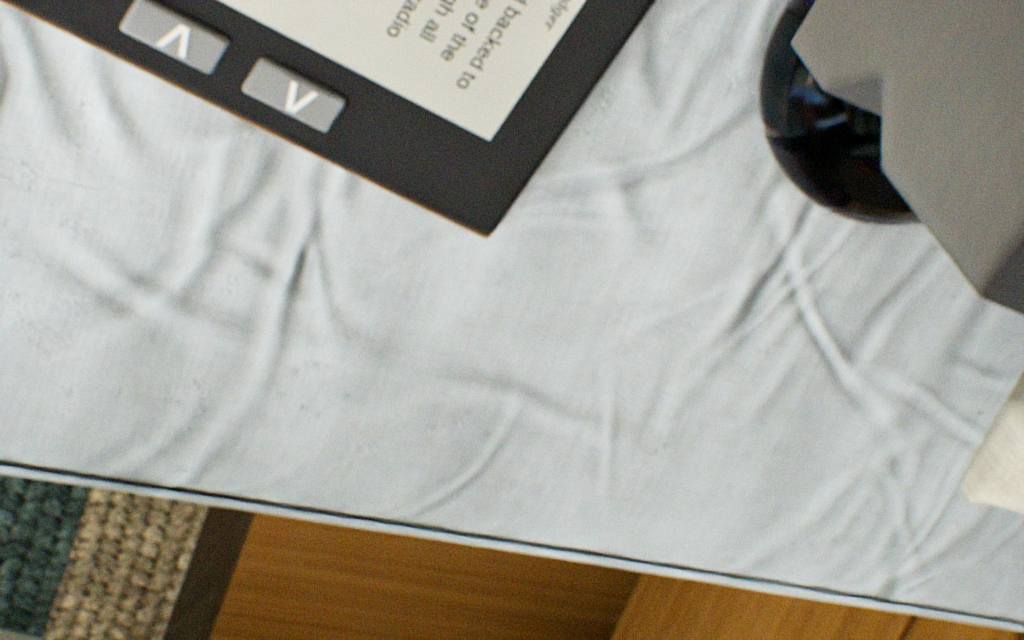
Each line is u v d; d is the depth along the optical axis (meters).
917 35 0.058
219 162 0.535
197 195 0.538
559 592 1.392
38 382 0.558
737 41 0.549
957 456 0.643
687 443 0.617
